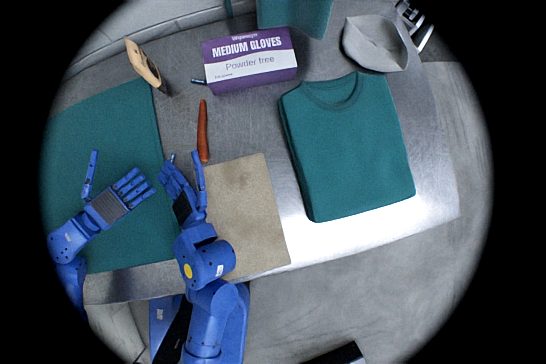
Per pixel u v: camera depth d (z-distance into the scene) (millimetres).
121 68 538
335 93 486
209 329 376
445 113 1320
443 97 1323
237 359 916
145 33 522
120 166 527
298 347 1289
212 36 539
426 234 1303
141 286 526
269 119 534
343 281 1298
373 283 1297
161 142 533
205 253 388
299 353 1288
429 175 531
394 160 473
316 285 1298
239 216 527
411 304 1294
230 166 529
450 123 1319
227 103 535
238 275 524
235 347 917
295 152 490
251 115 534
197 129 515
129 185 458
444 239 1302
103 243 523
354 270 1299
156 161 527
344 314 1293
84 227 402
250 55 472
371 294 1296
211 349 372
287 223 529
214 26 540
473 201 1307
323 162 473
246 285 1093
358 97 479
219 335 389
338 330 1291
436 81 1325
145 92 531
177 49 538
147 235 524
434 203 530
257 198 527
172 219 524
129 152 528
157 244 523
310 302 1296
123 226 524
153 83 460
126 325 1198
